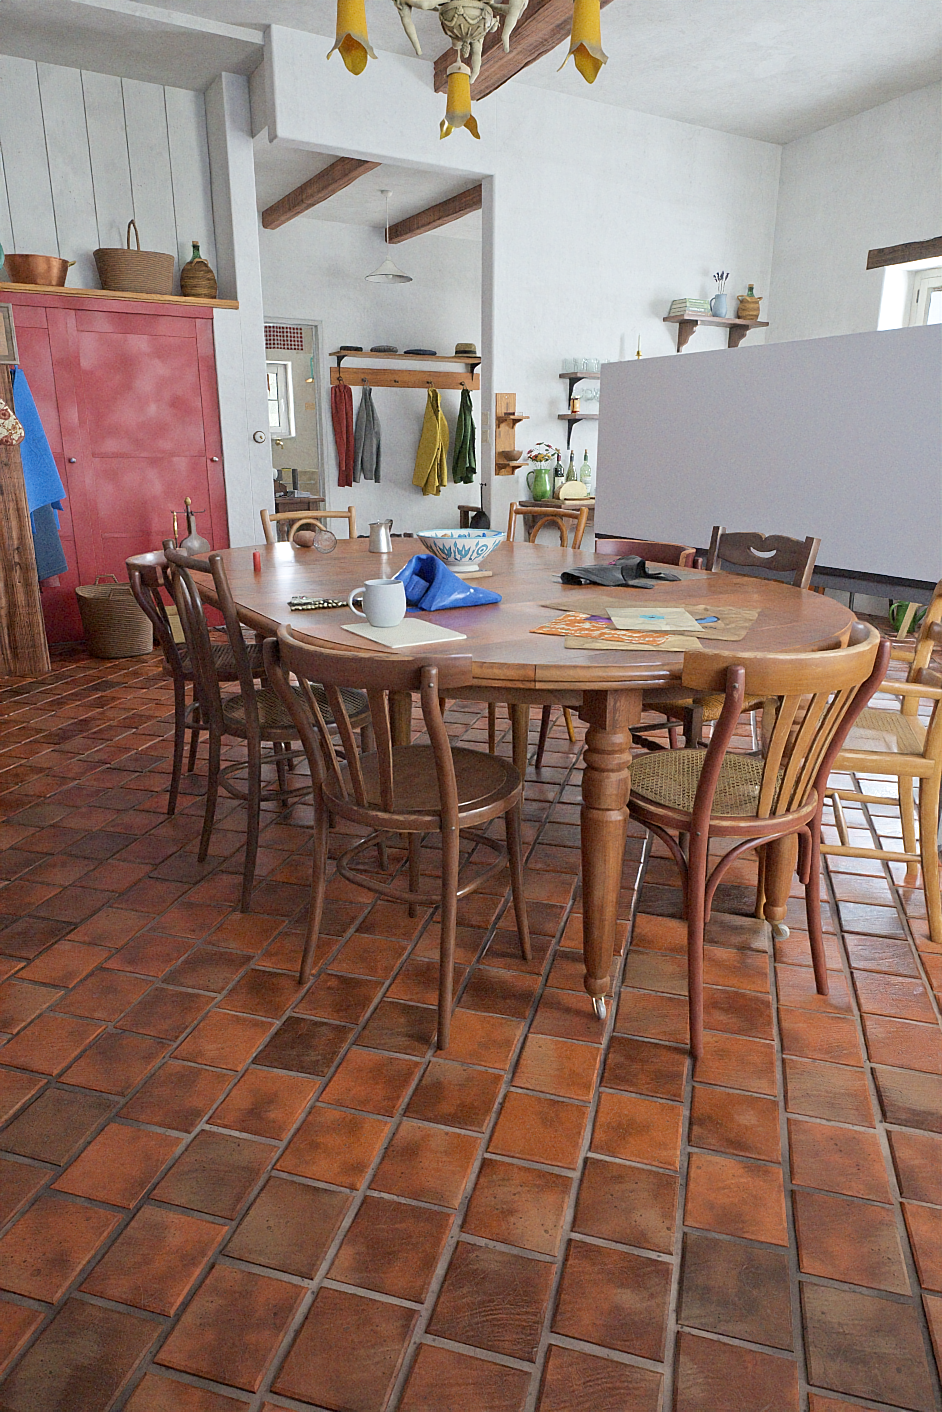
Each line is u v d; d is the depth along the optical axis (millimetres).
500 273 5313
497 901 2260
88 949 2040
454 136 4967
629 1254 1279
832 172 5843
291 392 9780
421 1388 1097
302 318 6873
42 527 4488
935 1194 1385
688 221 5904
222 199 5089
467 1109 1556
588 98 5307
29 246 4853
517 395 5577
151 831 2671
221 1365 1124
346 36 2071
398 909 2221
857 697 1694
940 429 2338
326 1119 1532
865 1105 1569
